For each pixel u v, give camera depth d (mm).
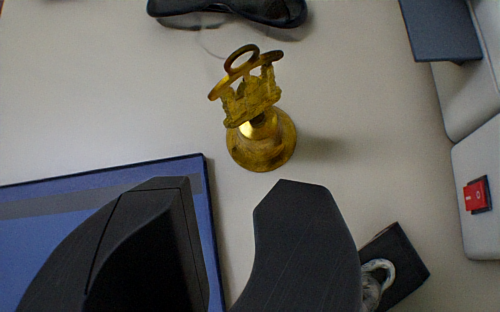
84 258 93
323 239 100
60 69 358
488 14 211
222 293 303
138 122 340
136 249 106
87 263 91
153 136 336
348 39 344
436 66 308
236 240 313
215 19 357
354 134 325
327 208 115
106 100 347
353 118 328
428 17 234
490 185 238
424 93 329
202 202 305
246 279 306
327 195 124
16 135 347
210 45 351
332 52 342
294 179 321
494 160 230
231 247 312
